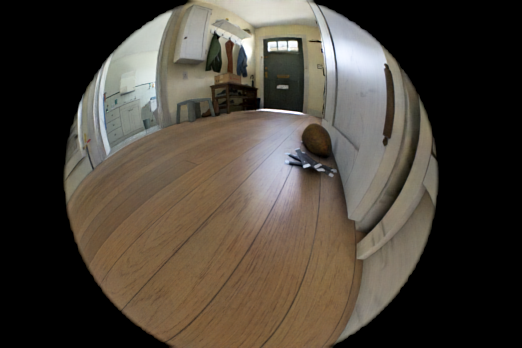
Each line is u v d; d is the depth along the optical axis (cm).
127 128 138.6
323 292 5.1
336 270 6.5
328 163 23.6
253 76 187.0
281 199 14.9
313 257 8.3
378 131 5.8
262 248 9.6
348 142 14.9
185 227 11.1
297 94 197.1
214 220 12.2
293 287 6.2
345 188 13.4
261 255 9.0
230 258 8.8
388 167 5.2
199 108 121.9
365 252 5.8
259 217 12.7
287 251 9.2
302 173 20.0
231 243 10.0
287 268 7.8
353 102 12.8
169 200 14.3
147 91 163.7
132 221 10.1
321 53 109.0
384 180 5.9
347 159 14.8
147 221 10.7
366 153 8.5
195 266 7.7
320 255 8.3
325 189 16.2
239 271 7.8
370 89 5.3
